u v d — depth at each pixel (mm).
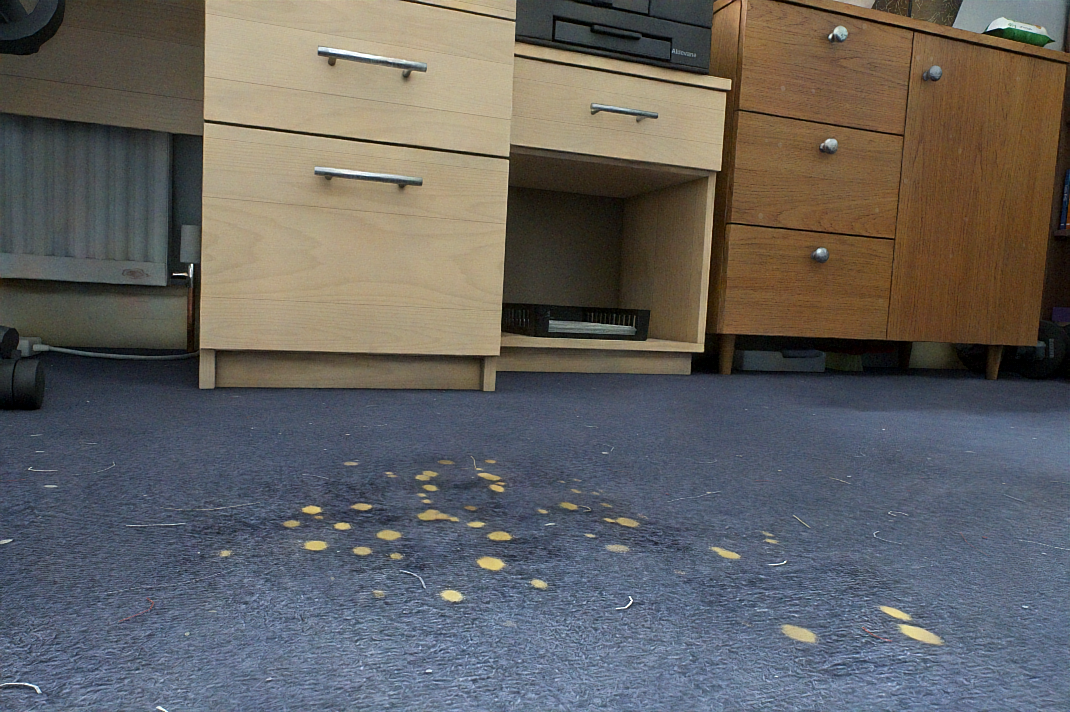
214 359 965
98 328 1510
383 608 310
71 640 269
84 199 1407
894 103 1652
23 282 1465
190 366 1231
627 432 788
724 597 341
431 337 1039
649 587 348
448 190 1029
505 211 1059
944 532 468
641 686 256
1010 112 1768
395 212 1007
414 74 1000
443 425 773
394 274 1014
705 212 1527
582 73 1389
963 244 1755
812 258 1611
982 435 901
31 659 255
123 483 485
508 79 1044
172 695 236
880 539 445
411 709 235
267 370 1007
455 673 259
